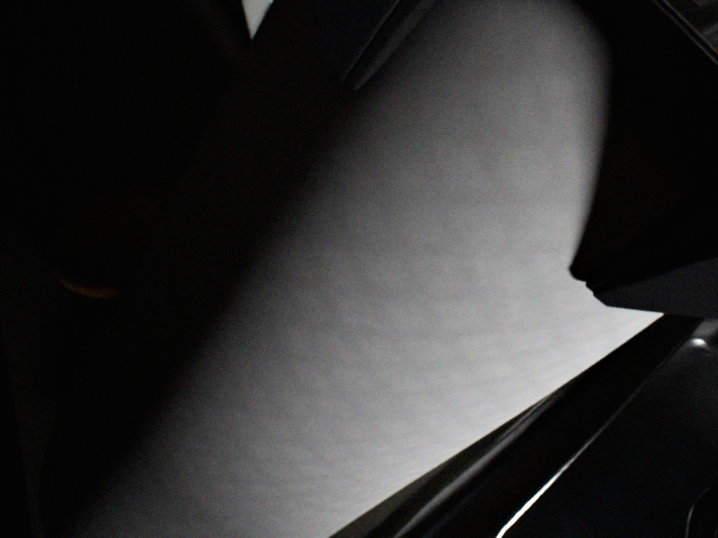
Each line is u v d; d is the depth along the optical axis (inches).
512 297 2.90
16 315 9.27
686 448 16.13
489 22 2.34
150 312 4.06
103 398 4.56
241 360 3.45
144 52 14.42
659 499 14.84
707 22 10.89
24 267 9.84
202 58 14.88
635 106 2.35
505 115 2.43
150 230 9.87
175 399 3.88
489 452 9.85
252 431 3.70
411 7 2.00
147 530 4.55
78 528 4.87
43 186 11.01
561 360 3.50
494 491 9.40
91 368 5.10
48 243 10.24
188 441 3.95
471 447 9.95
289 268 3.07
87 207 9.78
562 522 13.82
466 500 9.15
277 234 3.06
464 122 2.49
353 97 2.68
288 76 2.96
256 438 3.74
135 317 4.30
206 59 14.90
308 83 2.84
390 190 2.70
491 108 2.44
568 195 2.56
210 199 3.49
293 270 3.06
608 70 2.29
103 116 12.63
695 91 2.31
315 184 2.86
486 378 3.38
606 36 2.24
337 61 2.28
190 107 13.60
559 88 2.35
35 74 12.92
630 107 2.35
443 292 2.88
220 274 3.39
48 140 11.78
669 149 2.45
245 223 3.20
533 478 9.74
